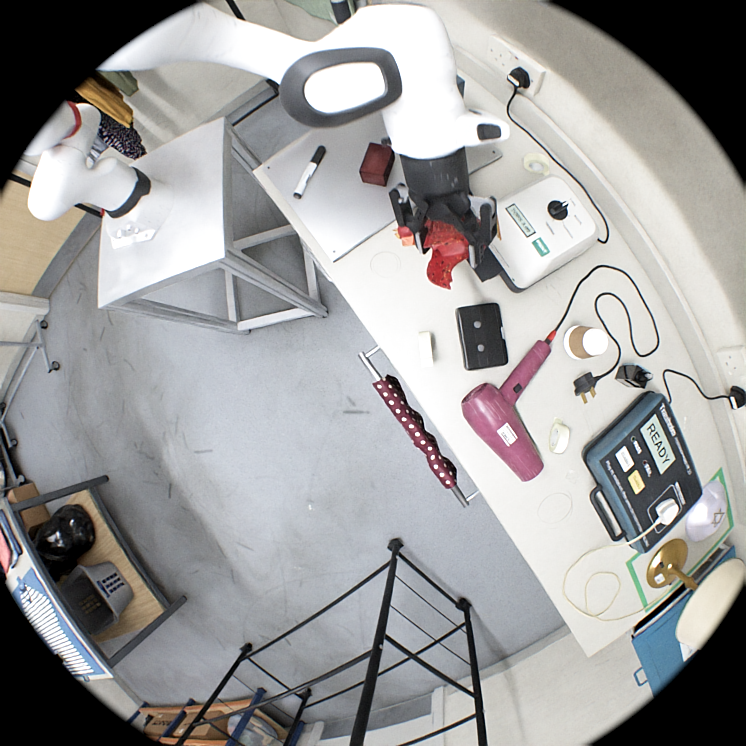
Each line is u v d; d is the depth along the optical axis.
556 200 0.530
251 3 0.977
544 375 0.683
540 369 0.684
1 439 1.900
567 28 0.331
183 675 1.867
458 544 1.604
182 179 0.734
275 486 1.701
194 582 1.792
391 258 0.713
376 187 0.696
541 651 1.467
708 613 0.363
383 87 0.256
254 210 1.681
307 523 1.687
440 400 0.709
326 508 1.673
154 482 1.796
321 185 0.710
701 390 0.629
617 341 0.660
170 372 1.759
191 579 1.793
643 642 0.672
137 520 1.829
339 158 0.704
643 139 0.407
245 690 1.797
